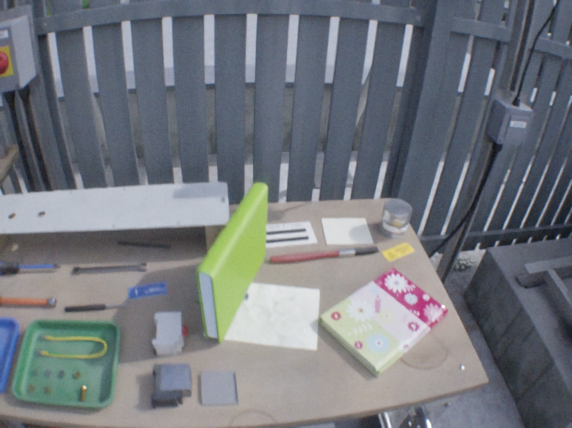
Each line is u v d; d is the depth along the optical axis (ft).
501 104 3.128
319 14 3.385
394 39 3.710
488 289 4.924
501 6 3.526
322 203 2.979
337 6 3.352
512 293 4.393
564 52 3.812
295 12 3.347
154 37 3.377
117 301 2.141
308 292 2.301
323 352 1.984
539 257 4.851
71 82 3.474
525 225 5.766
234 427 1.640
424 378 1.860
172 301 2.182
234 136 4.169
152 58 3.503
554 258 4.842
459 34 3.721
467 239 5.566
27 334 1.793
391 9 3.413
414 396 1.779
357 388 1.819
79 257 2.382
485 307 4.980
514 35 2.902
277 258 2.458
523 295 4.296
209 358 1.914
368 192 4.882
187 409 1.677
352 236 2.699
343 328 2.048
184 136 4.078
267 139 4.248
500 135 3.227
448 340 2.049
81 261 2.357
